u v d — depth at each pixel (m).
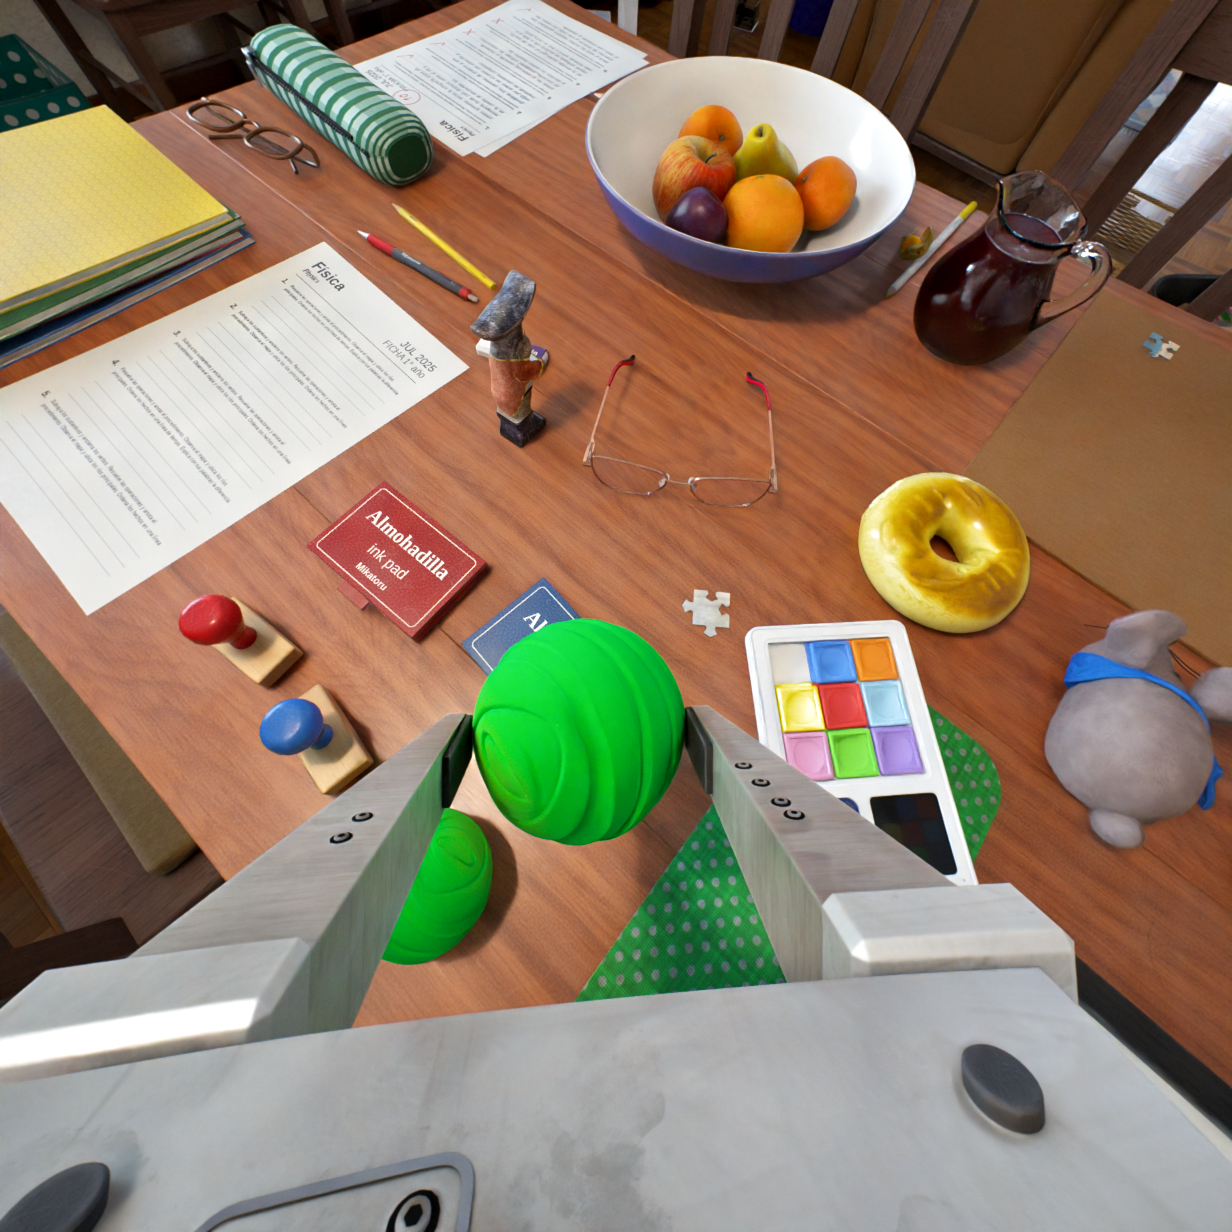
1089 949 0.338
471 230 0.588
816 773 0.349
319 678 0.375
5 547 0.402
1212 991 0.334
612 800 0.159
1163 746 0.326
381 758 0.356
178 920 0.087
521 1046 0.059
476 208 0.605
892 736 0.363
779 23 0.860
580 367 0.514
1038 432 0.512
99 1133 0.054
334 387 0.484
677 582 0.425
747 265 0.472
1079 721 0.354
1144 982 0.333
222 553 0.410
